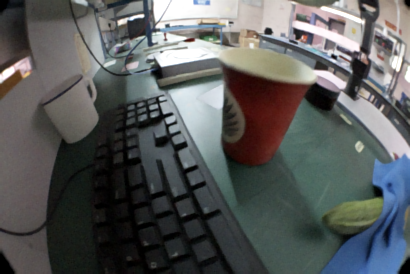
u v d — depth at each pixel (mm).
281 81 78
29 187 74
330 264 62
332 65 932
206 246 84
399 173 64
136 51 677
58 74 193
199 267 76
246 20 4181
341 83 457
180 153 147
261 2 3796
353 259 52
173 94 277
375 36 438
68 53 233
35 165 100
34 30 73
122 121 187
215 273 68
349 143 175
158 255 77
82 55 326
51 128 160
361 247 56
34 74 108
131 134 168
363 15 153
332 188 125
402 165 64
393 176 73
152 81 331
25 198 59
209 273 68
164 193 119
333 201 113
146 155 154
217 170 156
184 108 241
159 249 81
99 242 75
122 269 67
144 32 1373
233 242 85
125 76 379
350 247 64
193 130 202
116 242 84
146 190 121
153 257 75
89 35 389
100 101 277
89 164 143
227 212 110
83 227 94
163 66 295
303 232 97
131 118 191
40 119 130
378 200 68
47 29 115
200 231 93
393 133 213
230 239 87
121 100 272
